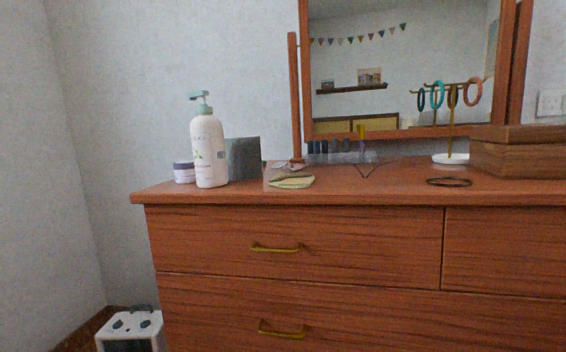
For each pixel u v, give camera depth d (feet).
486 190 1.280
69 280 3.592
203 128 1.616
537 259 1.321
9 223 2.952
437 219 1.383
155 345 2.901
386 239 1.461
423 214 1.393
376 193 1.372
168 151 3.389
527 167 1.426
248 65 2.957
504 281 1.375
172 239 1.764
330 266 1.564
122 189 3.661
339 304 1.601
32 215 3.174
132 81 3.297
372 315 1.570
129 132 3.454
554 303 1.346
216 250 1.709
